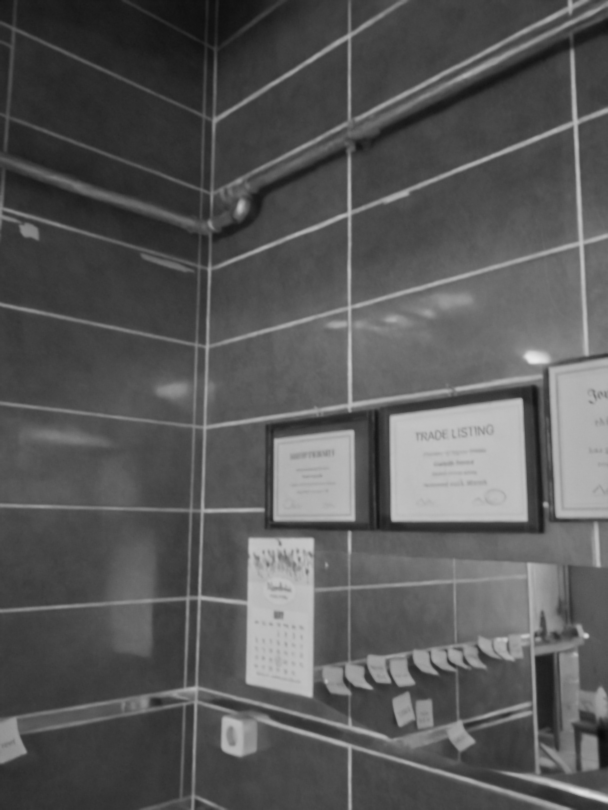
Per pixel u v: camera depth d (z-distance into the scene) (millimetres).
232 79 1985
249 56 1941
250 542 1705
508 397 1249
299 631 1558
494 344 1306
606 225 1184
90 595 1636
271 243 1786
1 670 1493
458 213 1396
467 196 1386
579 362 1174
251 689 1652
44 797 1523
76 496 1639
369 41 1623
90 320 1709
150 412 1789
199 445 1874
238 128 1939
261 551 1673
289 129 1786
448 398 1337
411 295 1454
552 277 1241
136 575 1716
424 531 1345
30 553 1557
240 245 1873
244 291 1839
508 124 1340
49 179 1614
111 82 1819
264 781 1589
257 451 1733
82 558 1633
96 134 1775
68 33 1755
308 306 1664
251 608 1674
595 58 1233
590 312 1186
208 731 1741
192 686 1784
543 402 1204
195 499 1848
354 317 1558
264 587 1651
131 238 1807
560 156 1257
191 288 1911
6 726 1486
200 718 1767
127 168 1822
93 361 1703
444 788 1275
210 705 1748
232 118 1964
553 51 1291
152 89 1899
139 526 1735
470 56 1419
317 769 1485
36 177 1600
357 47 1648
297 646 1557
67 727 1570
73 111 1740
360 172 1596
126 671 1674
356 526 1463
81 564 1630
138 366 1781
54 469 1612
